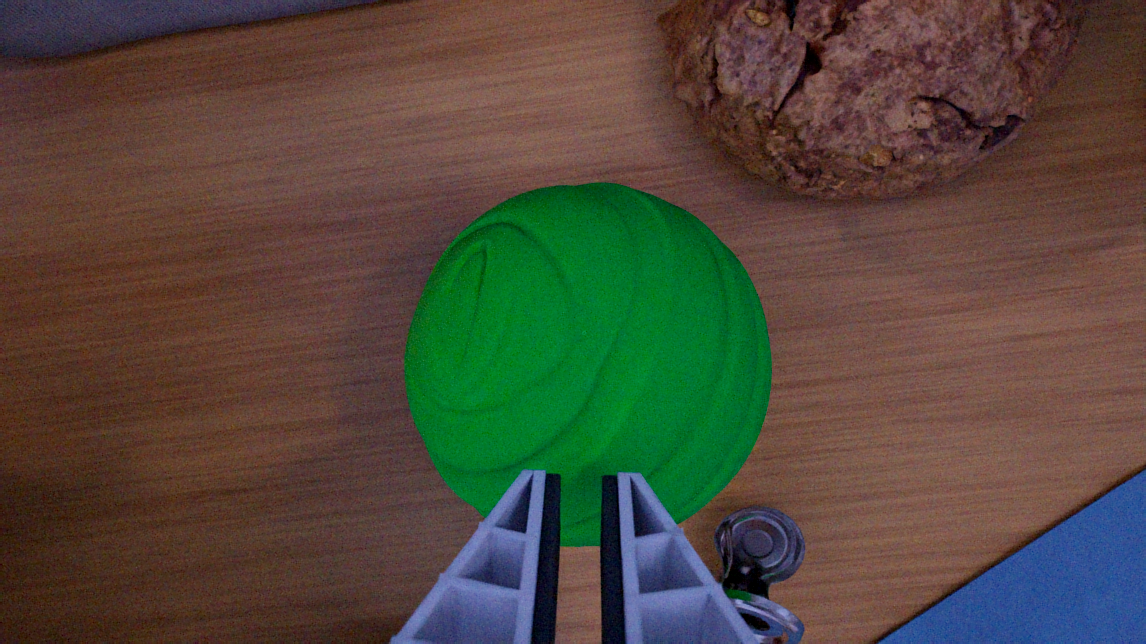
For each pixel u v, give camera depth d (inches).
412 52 6.67
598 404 4.32
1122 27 6.25
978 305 6.53
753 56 5.49
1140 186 6.35
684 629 3.28
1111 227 6.39
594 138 6.63
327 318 6.94
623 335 4.31
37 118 6.96
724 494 6.83
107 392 7.15
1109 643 6.64
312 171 6.83
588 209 4.69
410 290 6.86
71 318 7.11
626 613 3.12
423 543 7.07
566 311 4.34
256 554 7.19
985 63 5.23
